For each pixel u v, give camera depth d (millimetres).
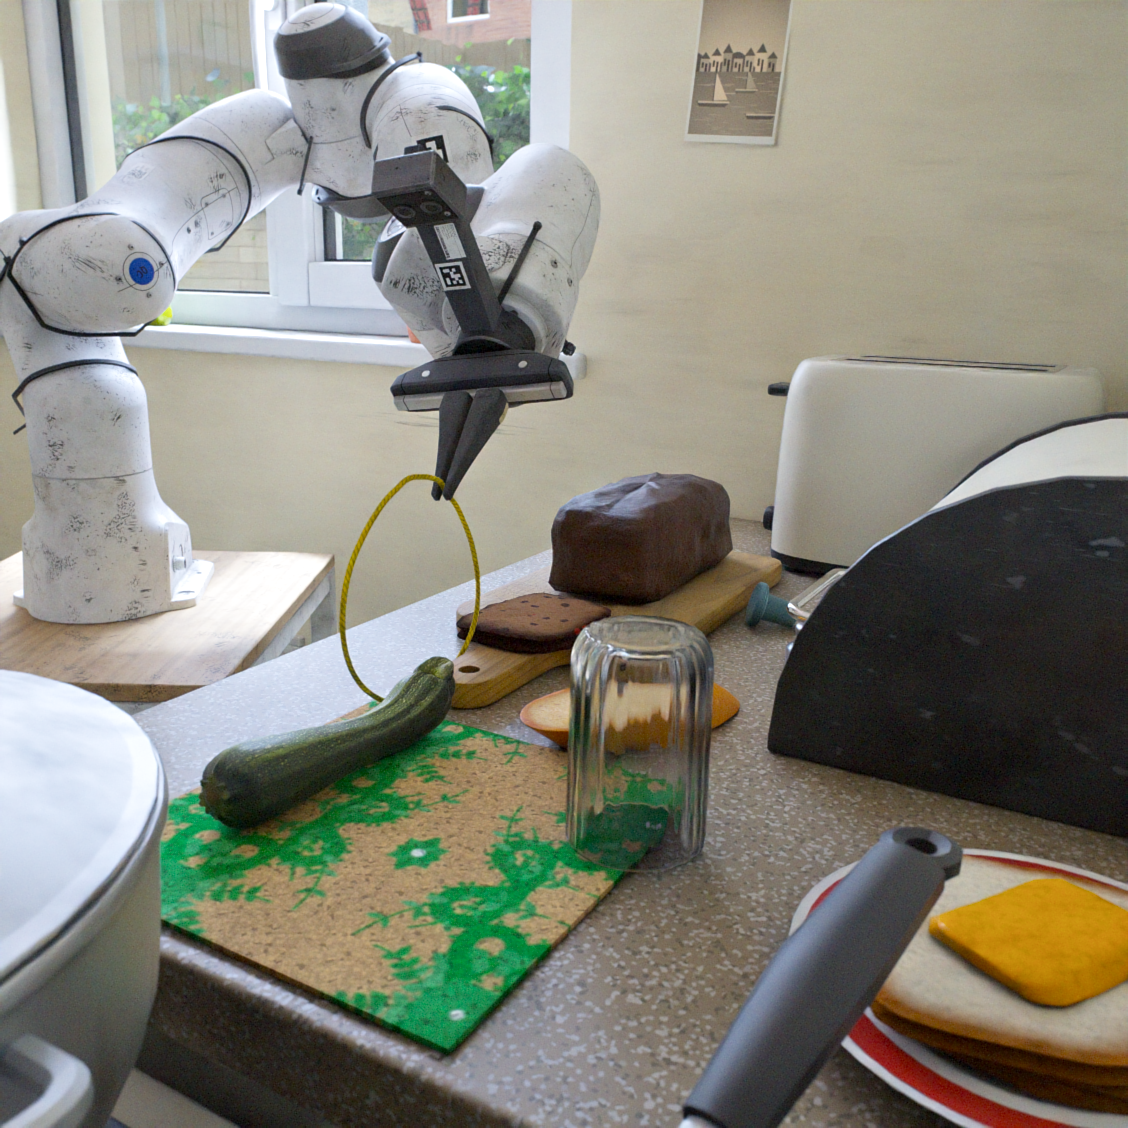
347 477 1467
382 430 1417
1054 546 495
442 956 404
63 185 1785
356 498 1467
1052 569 498
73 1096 210
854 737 566
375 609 1494
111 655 945
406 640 763
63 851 267
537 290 702
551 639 685
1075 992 344
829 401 906
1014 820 524
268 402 1511
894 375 877
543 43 1260
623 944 420
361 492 1460
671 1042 367
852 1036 347
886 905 298
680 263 1157
